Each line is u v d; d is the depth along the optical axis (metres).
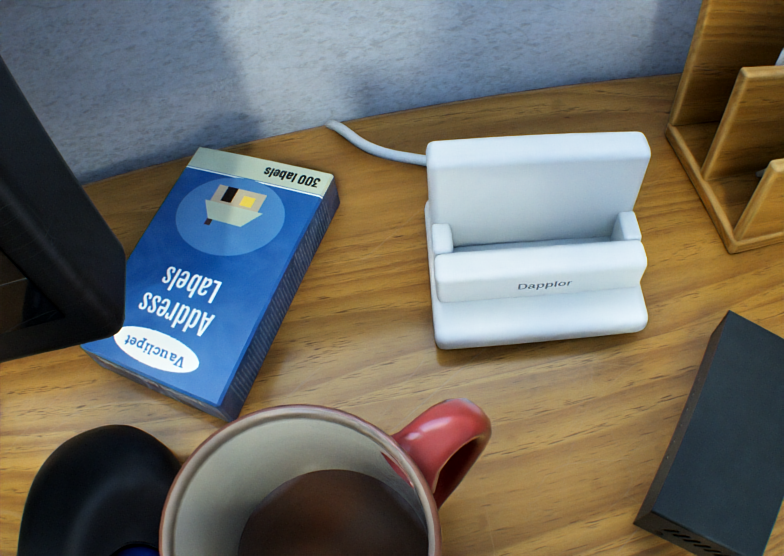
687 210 0.313
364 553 0.207
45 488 0.213
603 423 0.258
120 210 0.346
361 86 0.367
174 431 0.272
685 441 0.222
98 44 0.298
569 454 0.252
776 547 0.216
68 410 0.280
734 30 0.270
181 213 0.308
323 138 0.360
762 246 0.297
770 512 0.201
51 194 0.145
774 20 0.265
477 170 0.247
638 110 0.354
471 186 0.255
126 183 0.357
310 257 0.311
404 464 0.163
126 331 0.274
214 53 0.324
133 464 0.232
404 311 0.296
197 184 0.318
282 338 0.293
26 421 0.278
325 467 0.222
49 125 0.335
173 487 0.163
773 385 0.229
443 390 0.273
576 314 0.269
